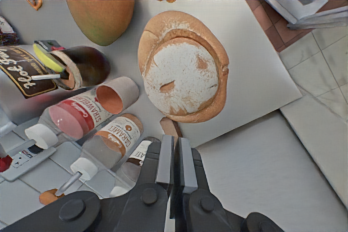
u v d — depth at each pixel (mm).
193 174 55
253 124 344
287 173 200
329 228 135
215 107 277
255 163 252
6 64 262
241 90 297
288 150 226
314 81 957
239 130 367
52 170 424
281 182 197
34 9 344
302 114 239
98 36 249
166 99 244
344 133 171
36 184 388
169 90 232
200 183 57
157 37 239
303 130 214
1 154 217
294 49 897
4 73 255
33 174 393
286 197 179
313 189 166
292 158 212
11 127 184
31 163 376
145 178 53
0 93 248
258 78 274
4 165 227
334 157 160
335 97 969
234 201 225
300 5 690
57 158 446
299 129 220
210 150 393
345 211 136
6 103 257
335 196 148
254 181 227
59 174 431
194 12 248
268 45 241
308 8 687
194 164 67
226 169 292
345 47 822
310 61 905
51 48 323
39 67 303
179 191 51
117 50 335
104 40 259
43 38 384
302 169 190
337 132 178
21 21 375
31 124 440
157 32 234
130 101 344
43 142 275
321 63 894
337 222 134
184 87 221
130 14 246
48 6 328
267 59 253
